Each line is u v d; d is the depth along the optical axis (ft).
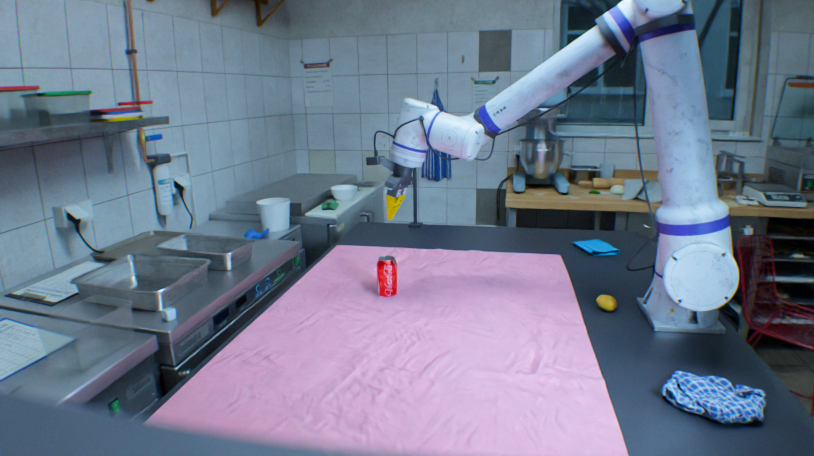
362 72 10.426
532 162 8.503
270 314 4.476
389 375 3.458
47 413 0.400
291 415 3.033
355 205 8.365
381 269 4.707
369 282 5.206
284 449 0.370
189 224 7.539
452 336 4.016
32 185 4.805
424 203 10.837
